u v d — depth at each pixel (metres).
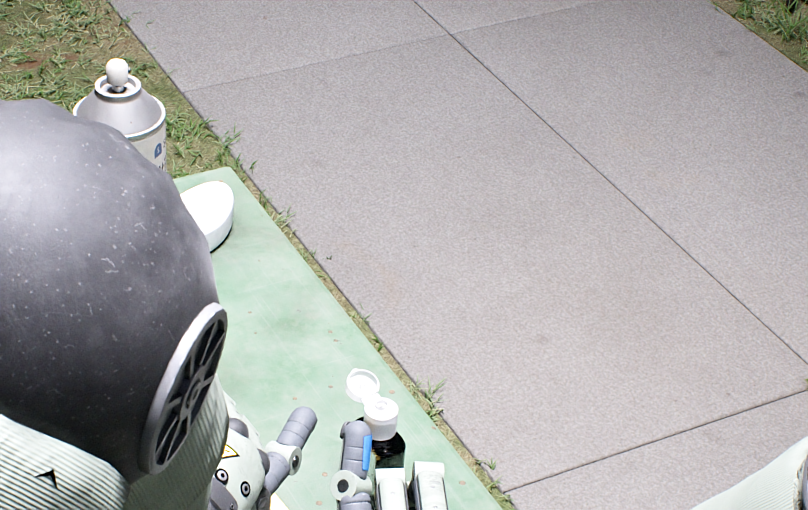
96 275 0.360
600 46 3.469
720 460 2.508
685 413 2.588
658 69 3.405
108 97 1.180
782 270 2.887
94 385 0.361
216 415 0.502
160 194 0.384
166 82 3.296
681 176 3.102
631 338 2.726
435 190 3.034
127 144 0.395
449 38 3.469
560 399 2.601
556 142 3.176
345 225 2.938
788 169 3.135
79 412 0.362
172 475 0.463
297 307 1.311
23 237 0.355
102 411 0.366
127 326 0.364
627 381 2.641
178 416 0.392
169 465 0.457
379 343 2.695
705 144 3.191
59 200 0.362
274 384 1.239
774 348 2.720
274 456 0.928
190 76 3.309
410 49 3.427
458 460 1.183
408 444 1.194
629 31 3.523
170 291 0.374
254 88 3.284
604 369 2.662
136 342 0.366
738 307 2.801
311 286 1.333
